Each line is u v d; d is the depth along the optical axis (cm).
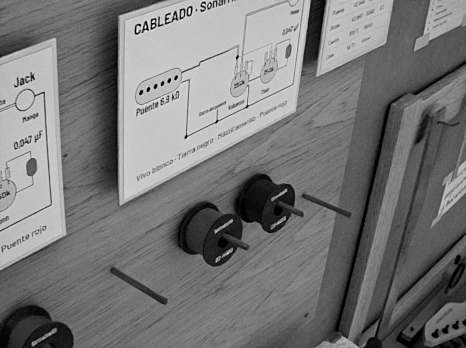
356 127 92.9
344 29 71.5
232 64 60.3
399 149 100.1
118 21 48.9
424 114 102.3
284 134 76.0
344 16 70.4
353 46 74.3
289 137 77.1
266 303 90.9
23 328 55.2
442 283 152.0
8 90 44.2
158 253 68.3
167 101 56.2
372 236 107.7
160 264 69.3
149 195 63.4
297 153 79.9
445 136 120.7
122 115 53.2
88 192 57.3
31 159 48.2
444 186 132.1
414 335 136.1
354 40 74.0
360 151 97.0
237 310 85.7
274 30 62.7
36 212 50.7
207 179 69.0
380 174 102.3
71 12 48.0
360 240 109.7
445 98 106.1
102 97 53.9
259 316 91.0
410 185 117.6
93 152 55.8
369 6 73.3
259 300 89.0
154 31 51.7
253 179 74.0
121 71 51.1
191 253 70.2
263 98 66.0
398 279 118.6
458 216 148.7
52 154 49.5
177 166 60.8
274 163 77.1
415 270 141.5
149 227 65.5
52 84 46.7
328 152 85.4
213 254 68.0
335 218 100.4
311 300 101.6
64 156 53.6
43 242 52.5
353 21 72.1
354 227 107.0
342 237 105.2
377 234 108.0
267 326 94.3
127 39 50.1
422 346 136.9
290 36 64.9
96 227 59.9
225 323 84.9
